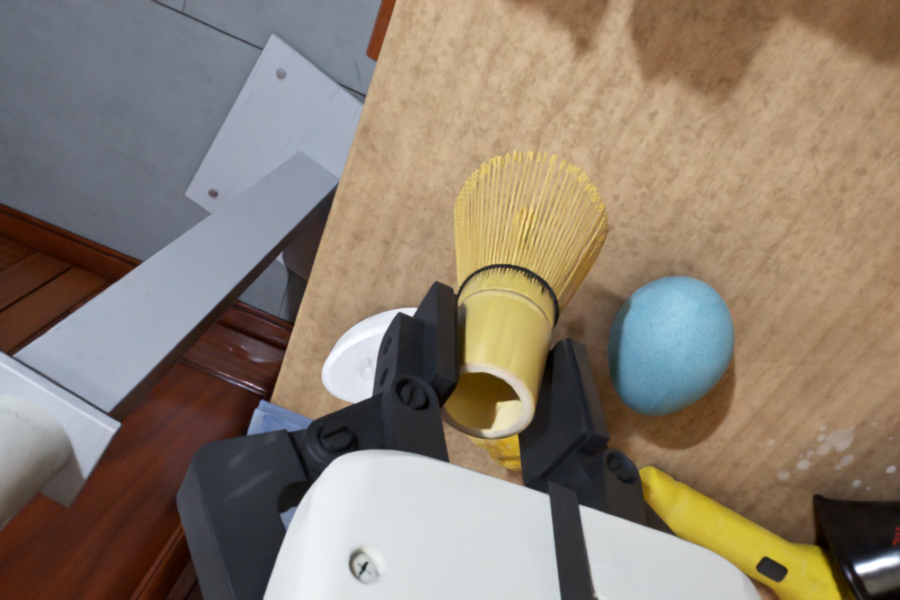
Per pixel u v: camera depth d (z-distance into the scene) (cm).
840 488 37.7
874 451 36.1
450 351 15.0
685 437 37.2
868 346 32.9
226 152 126.0
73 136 129.6
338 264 34.3
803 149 28.4
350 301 35.3
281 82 117.9
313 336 36.8
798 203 29.7
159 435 116.8
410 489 9.9
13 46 121.9
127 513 102.1
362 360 33.9
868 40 26.0
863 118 27.5
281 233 98.8
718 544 36.7
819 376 34.1
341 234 33.3
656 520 15.6
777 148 28.6
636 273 32.4
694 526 36.4
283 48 114.8
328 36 114.0
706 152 29.0
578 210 31.1
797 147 28.4
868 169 28.5
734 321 33.1
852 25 25.8
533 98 28.8
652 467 37.6
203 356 136.8
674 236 31.2
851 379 33.9
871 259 30.6
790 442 36.4
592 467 15.6
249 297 144.0
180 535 101.6
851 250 30.5
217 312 84.1
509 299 17.7
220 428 123.8
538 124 29.3
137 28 117.4
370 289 34.8
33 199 138.1
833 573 36.9
